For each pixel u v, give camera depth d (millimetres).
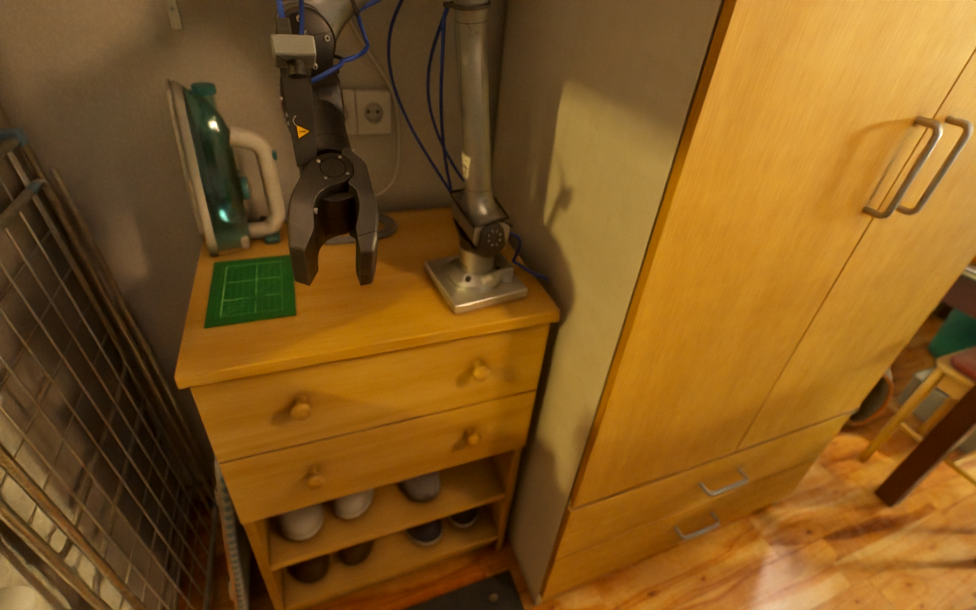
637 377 754
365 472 883
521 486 1177
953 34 593
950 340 2161
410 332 737
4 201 708
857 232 764
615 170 661
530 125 883
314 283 812
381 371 760
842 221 730
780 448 1193
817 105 572
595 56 670
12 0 681
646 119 589
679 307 693
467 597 1193
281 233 932
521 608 1185
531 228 936
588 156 719
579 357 824
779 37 496
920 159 659
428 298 812
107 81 766
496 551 1298
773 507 1497
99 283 861
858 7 514
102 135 802
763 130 561
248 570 1137
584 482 885
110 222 877
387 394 793
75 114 774
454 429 911
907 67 594
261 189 945
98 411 816
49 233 786
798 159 613
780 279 755
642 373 753
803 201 666
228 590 1043
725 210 614
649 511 1093
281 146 916
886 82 595
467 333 769
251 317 721
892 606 1292
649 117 584
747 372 889
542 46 804
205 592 1134
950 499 1595
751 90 521
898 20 546
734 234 648
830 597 1292
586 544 1061
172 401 1069
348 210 512
